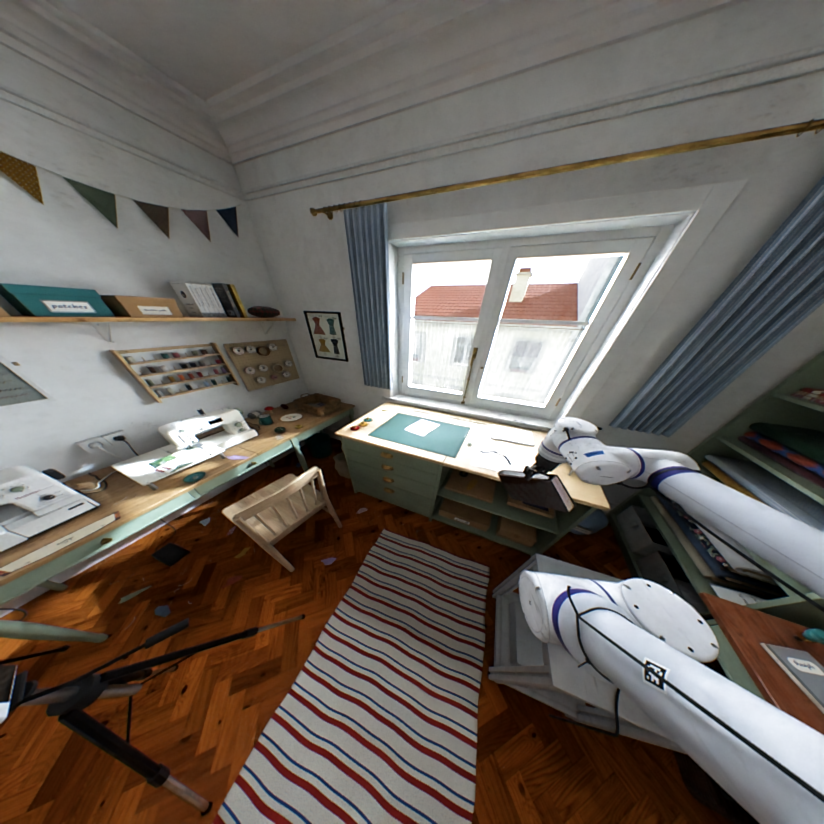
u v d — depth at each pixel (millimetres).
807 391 856
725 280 834
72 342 998
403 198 1007
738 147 676
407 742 778
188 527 1517
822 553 265
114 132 927
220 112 1045
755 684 553
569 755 767
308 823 649
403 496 1554
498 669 844
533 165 850
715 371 957
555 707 795
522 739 794
